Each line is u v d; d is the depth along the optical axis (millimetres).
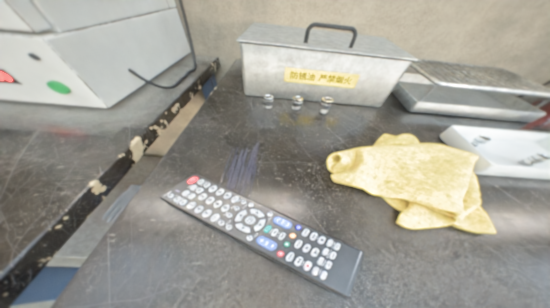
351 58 312
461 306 154
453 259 182
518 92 360
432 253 184
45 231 166
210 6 448
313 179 239
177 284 147
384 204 221
